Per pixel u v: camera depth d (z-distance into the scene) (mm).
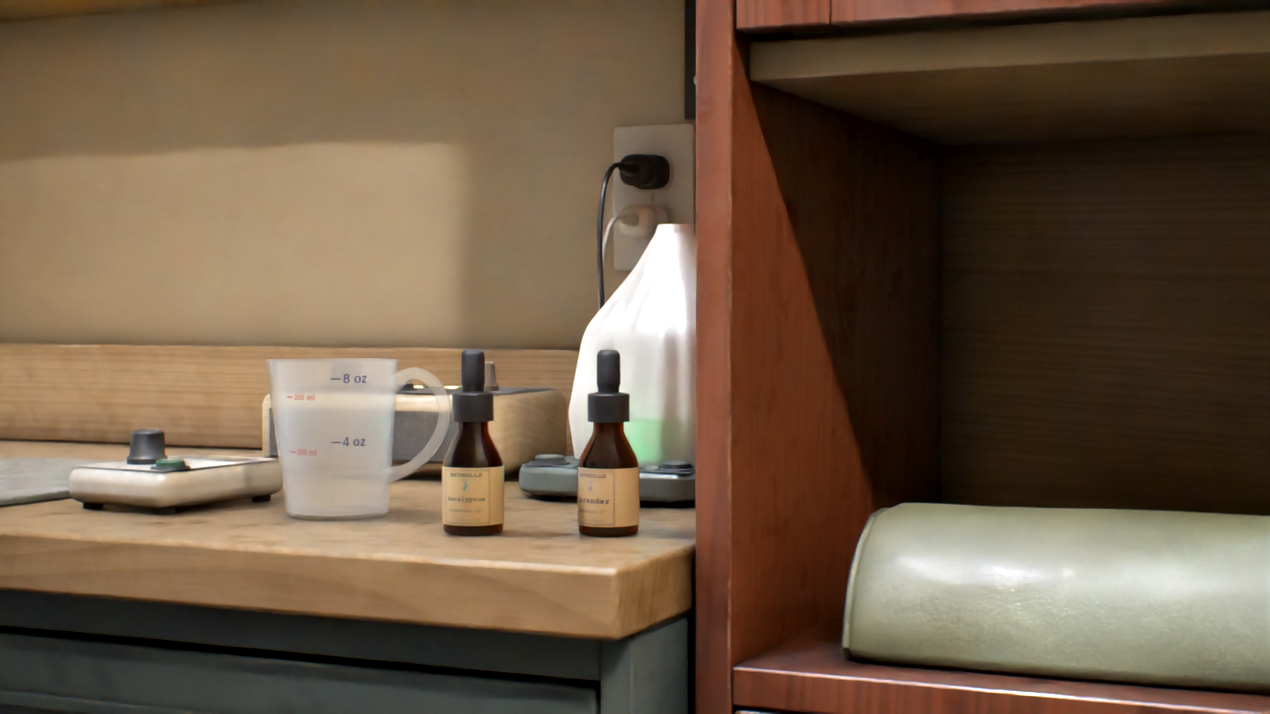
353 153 1507
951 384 1280
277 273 1540
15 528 981
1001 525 920
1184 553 869
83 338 1628
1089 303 1239
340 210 1513
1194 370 1212
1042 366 1253
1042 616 874
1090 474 1241
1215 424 1207
